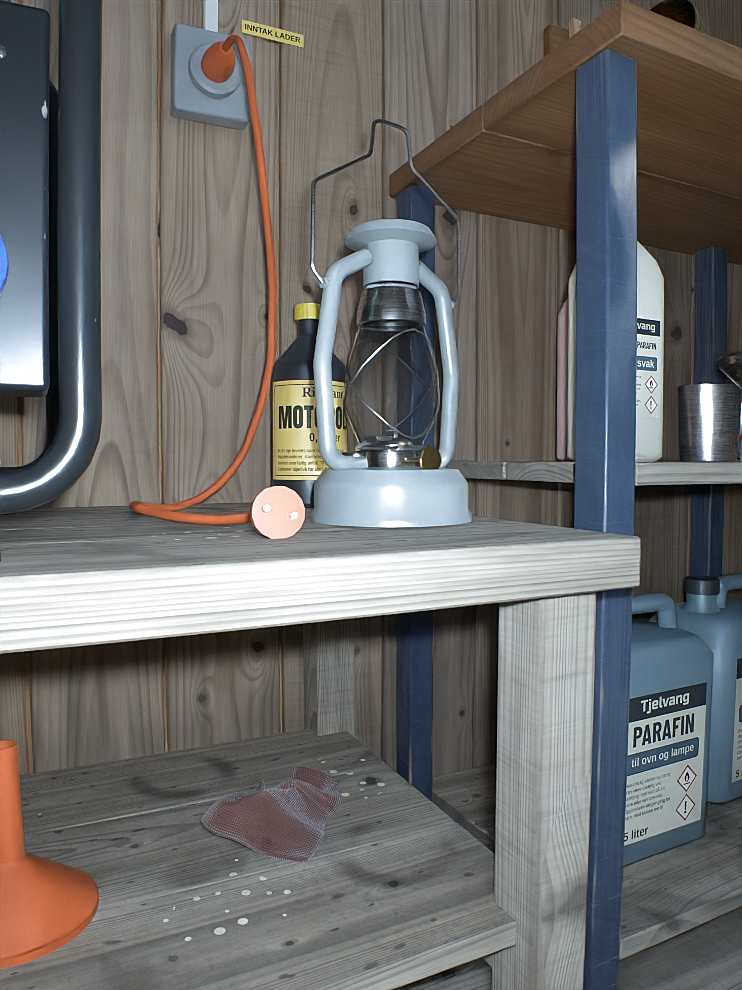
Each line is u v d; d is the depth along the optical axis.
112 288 0.795
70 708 0.795
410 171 0.881
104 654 0.809
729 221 1.012
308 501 0.760
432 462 0.577
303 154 0.884
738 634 0.884
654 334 0.733
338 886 0.546
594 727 0.614
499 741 0.518
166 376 0.826
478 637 1.034
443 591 0.414
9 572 0.327
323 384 0.569
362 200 0.922
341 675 0.863
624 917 0.670
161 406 0.829
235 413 0.863
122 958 0.460
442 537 0.479
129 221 0.799
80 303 0.367
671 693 0.768
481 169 0.842
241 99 0.818
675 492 1.201
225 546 0.429
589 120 0.601
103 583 0.332
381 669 0.968
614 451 0.601
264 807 0.601
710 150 0.777
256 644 0.888
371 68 0.919
